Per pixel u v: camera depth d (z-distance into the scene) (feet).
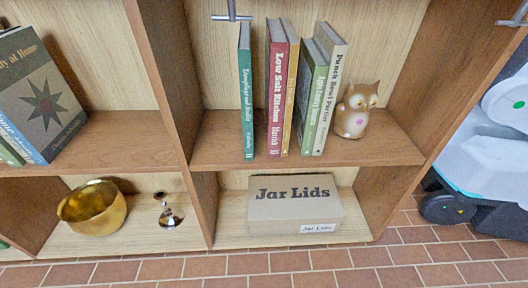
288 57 1.268
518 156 2.414
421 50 1.790
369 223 2.679
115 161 1.648
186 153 1.592
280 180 2.714
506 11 1.187
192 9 1.626
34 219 2.337
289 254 2.827
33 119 1.498
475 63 1.358
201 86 2.022
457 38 1.474
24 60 1.448
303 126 1.631
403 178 2.044
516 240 3.054
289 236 2.589
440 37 1.607
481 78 1.325
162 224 2.626
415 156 1.785
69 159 1.649
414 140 1.892
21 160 1.578
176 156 1.545
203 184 2.089
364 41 1.856
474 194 2.556
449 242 3.005
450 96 1.536
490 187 2.469
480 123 3.295
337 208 2.456
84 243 2.460
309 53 1.416
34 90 1.509
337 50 1.228
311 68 1.370
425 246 2.955
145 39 1.047
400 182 2.088
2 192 2.048
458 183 2.643
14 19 1.595
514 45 1.184
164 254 2.780
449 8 1.528
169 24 1.322
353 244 2.945
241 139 1.870
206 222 2.177
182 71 1.545
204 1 1.599
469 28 1.391
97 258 2.722
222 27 1.717
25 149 1.492
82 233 2.317
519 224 2.727
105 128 1.919
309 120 1.526
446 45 1.558
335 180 3.043
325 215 2.389
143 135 1.868
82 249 2.413
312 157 1.741
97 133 1.869
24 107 1.441
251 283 2.577
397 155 1.787
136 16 0.984
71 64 1.822
